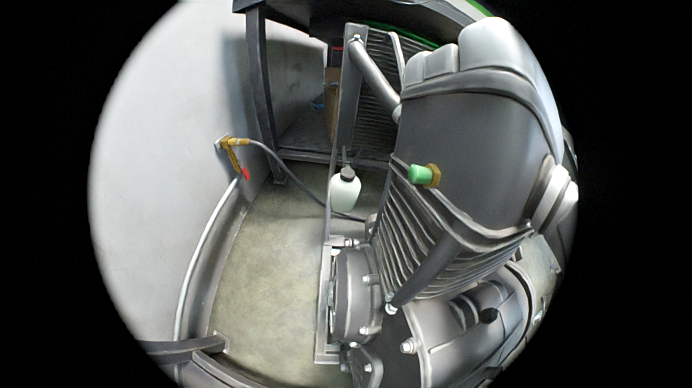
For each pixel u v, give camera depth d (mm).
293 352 273
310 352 281
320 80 1389
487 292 66
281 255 505
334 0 180
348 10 256
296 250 525
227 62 254
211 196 374
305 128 729
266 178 752
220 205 387
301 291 427
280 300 397
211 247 375
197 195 311
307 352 280
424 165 90
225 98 326
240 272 436
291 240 549
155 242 152
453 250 57
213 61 202
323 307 320
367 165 579
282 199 671
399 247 124
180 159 229
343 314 132
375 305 129
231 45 223
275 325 333
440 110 66
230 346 230
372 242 195
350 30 129
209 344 161
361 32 130
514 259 89
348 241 362
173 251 209
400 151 130
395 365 59
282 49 499
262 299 388
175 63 93
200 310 250
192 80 174
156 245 153
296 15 299
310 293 426
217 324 274
